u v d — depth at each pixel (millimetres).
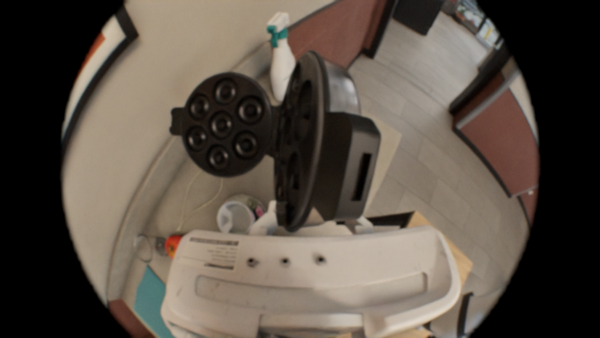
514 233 1160
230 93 289
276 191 233
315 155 111
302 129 164
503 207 1310
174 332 58
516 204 1304
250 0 331
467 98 1319
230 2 291
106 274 254
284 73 439
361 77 1740
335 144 91
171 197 454
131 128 274
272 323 64
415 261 91
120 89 200
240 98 283
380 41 1557
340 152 85
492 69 798
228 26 347
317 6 581
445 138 1561
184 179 471
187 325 67
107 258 269
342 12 793
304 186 122
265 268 99
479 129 1254
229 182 472
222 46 381
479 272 1090
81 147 150
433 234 104
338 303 80
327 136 101
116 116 220
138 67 214
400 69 1825
